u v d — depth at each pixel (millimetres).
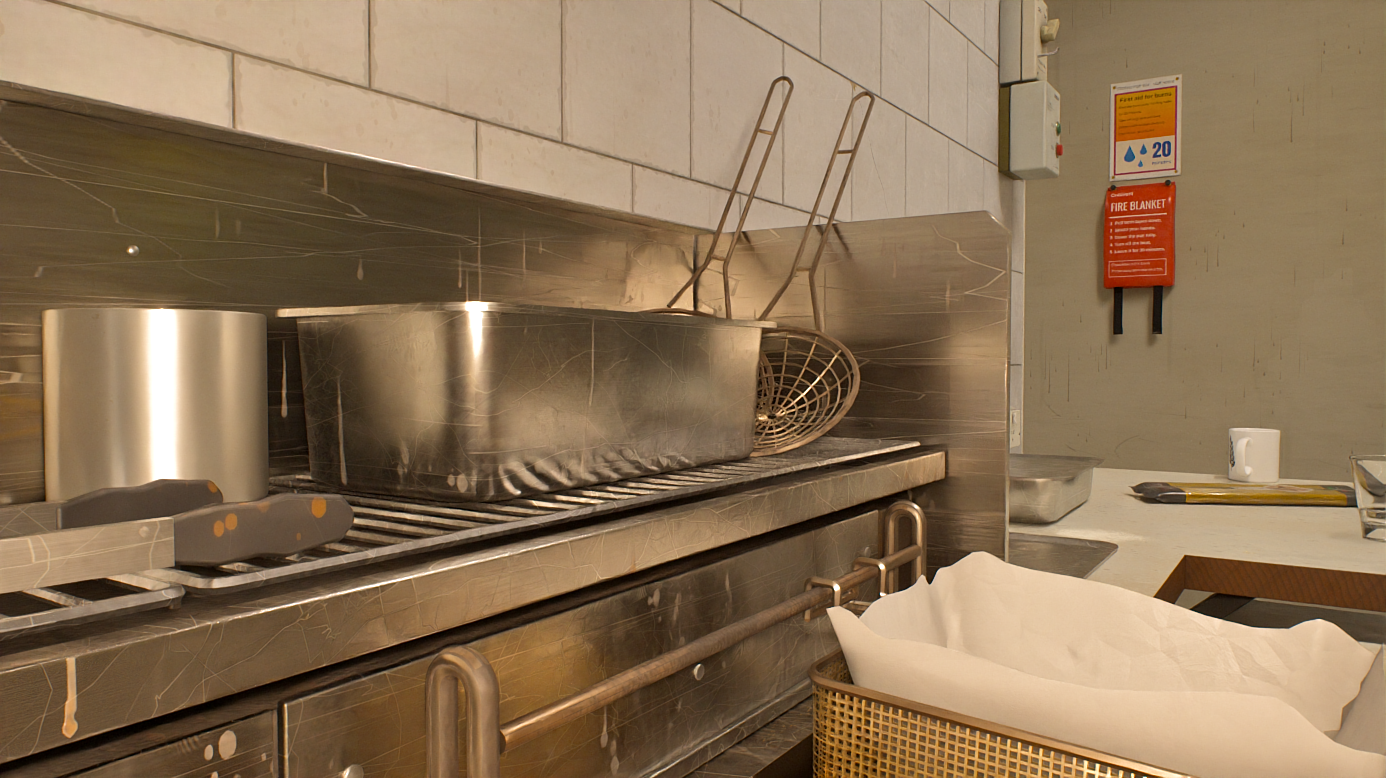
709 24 1044
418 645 423
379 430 502
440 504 500
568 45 853
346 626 333
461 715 410
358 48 670
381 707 375
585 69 873
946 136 1688
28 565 286
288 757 342
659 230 942
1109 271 2925
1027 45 1900
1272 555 1072
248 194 585
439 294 712
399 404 492
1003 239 822
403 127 704
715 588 579
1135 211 2879
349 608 334
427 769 360
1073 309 3035
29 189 486
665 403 601
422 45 717
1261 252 2745
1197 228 2835
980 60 1838
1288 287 2711
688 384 622
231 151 575
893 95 1480
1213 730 418
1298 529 1237
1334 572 1001
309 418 535
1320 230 2665
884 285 883
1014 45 1915
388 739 378
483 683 345
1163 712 427
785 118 1191
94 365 428
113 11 535
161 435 435
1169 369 2887
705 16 1037
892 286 879
